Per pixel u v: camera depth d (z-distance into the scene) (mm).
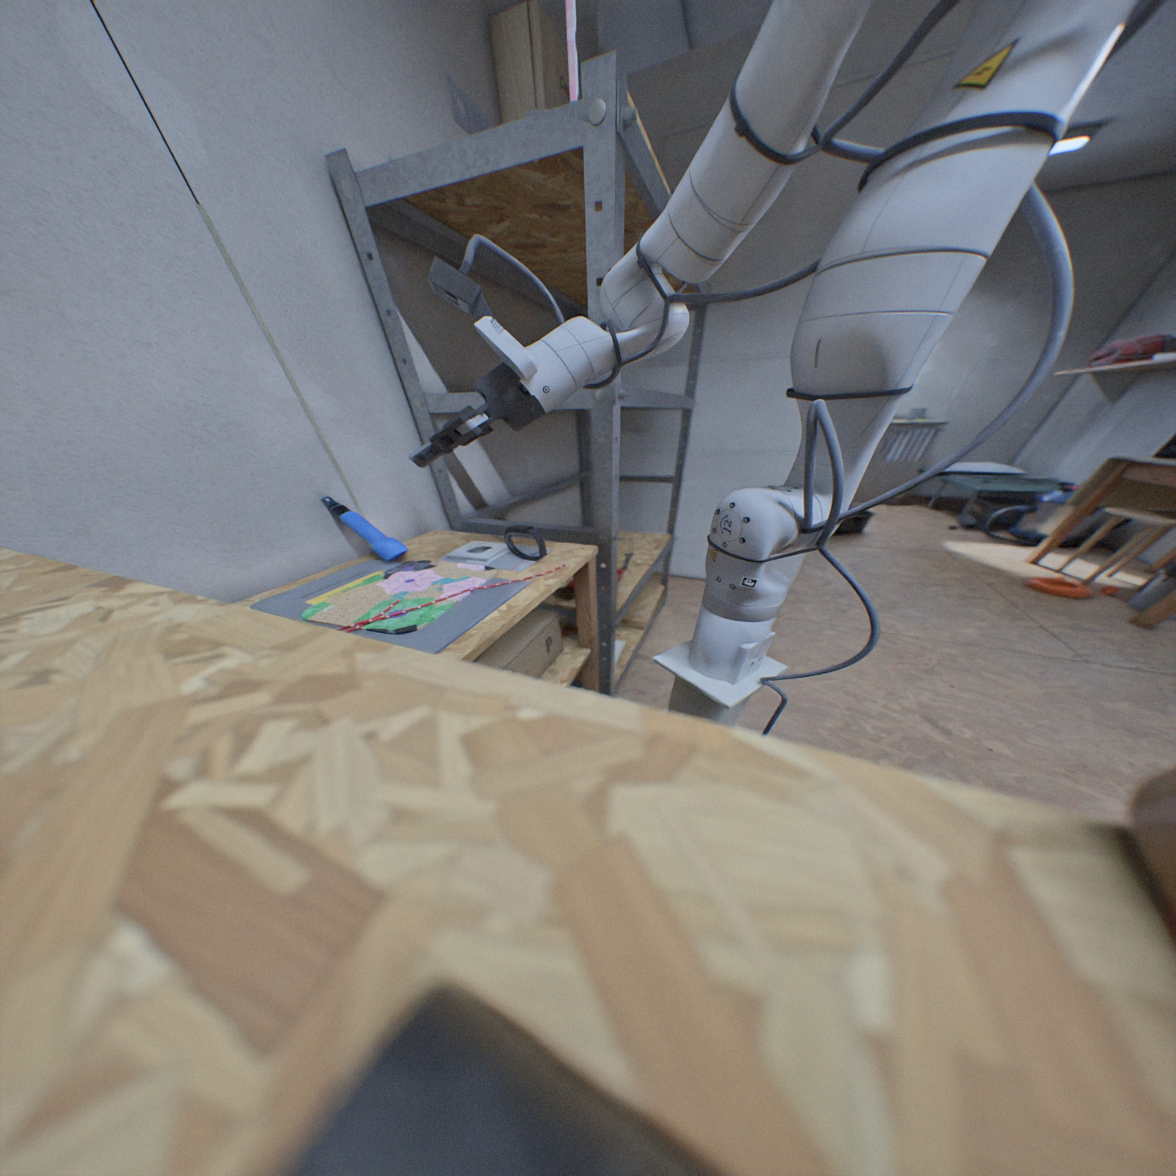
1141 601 1545
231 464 444
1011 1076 51
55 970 63
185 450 405
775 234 1038
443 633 395
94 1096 51
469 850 79
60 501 338
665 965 62
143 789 94
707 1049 54
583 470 1373
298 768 99
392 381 607
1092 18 153
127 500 375
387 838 82
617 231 407
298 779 96
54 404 323
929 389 3101
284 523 512
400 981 61
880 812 85
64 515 342
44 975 62
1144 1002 57
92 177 313
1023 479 2792
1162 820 72
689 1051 54
